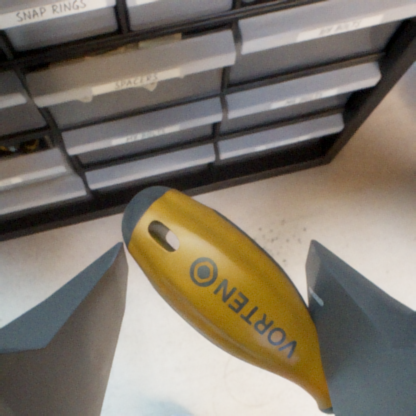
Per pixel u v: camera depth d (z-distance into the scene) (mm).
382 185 401
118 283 112
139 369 404
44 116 230
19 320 84
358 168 397
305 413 421
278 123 310
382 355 79
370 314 83
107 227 387
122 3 169
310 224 400
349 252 406
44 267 387
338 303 97
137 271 393
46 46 184
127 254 391
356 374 92
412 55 240
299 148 371
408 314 83
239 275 102
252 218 395
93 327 99
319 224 400
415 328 79
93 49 189
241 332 108
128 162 311
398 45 240
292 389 417
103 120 248
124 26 181
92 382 102
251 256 105
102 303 102
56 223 369
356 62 254
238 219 394
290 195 395
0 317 389
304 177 394
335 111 313
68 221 371
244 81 248
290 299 108
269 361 114
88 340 96
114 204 365
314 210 399
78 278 99
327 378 110
